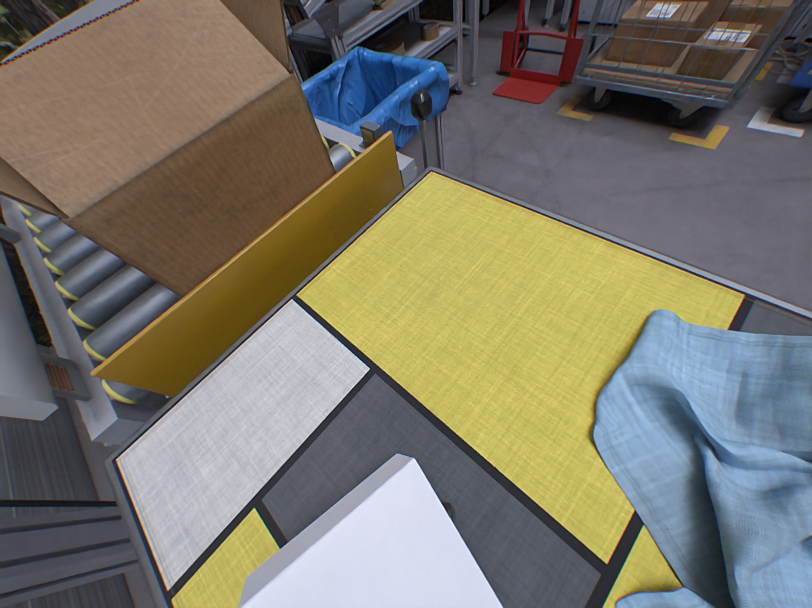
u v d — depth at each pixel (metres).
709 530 0.180
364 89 1.269
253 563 0.215
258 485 0.241
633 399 0.217
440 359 0.266
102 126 0.221
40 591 0.330
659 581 0.174
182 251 0.275
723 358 0.223
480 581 0.159
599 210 1.357
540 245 0.306
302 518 0.224
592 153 1.546
